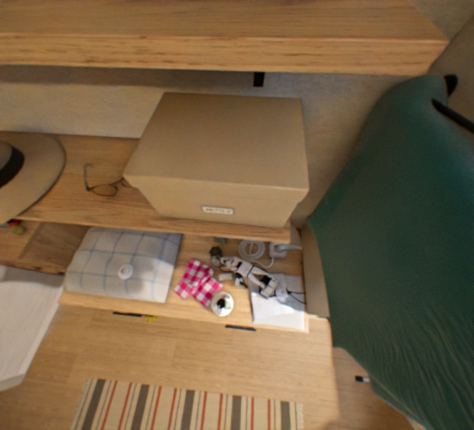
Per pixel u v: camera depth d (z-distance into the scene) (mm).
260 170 291
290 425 1303
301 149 311
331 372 1440
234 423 1314
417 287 237
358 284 352
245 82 400
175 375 1451
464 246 195
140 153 315
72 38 117
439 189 223
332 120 457
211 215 397
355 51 109
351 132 481
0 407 1383
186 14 128
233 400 1371
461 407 184
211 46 114
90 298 886
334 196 443
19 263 1135
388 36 105
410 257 252
